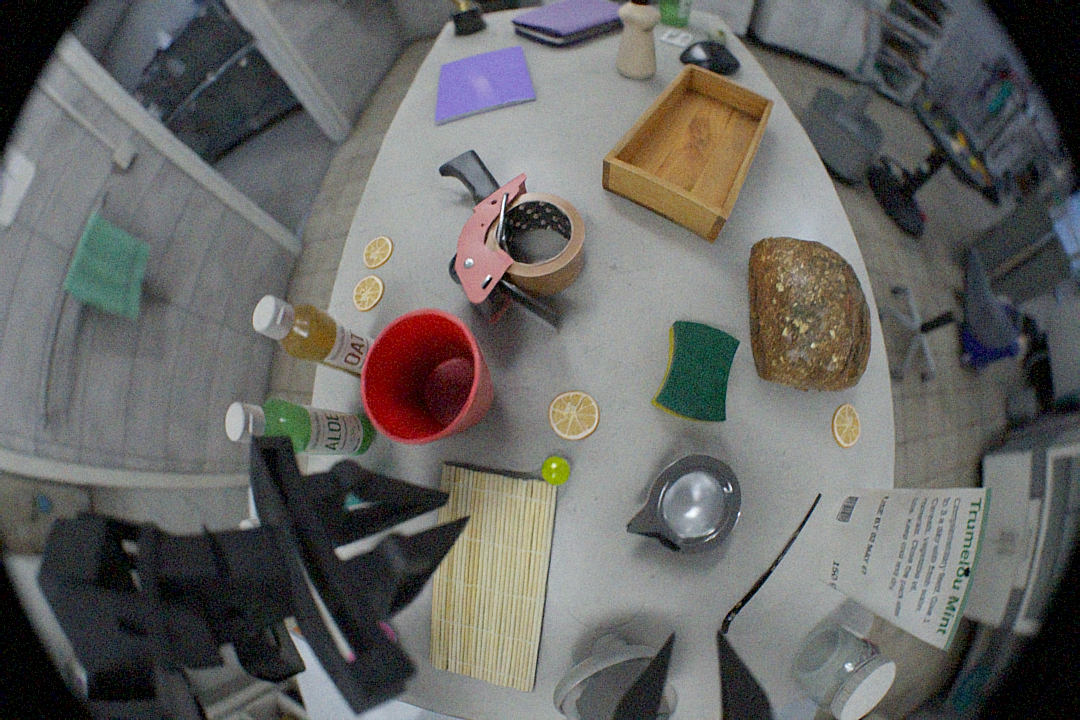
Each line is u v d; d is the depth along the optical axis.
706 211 0.299
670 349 0.312
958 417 0.771
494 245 0.309
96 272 0.381
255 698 0.676
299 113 2.046
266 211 1.688
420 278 0.378
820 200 0.334
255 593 0.082
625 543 0.278
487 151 0.419
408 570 0.118
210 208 0.890
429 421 0.311
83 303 0.366
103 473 0.410
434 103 0.476
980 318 0.440
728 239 0.338
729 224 0.342
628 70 0.415
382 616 0.119
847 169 1.073
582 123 0.411
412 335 0.281
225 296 1.051
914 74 0.876
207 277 0.941
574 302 0.343
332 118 1.537
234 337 1.118
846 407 0.268
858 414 0.265
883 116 1.267
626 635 0.252
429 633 0.275
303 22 0.986
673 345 0.300
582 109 0.420
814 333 0.230
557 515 0.294
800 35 1.234
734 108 0.379
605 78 0.438
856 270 0.303
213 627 0.061
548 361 0.332
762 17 1.296
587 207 0.371
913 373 0.898
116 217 0.446
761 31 1.400
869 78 0.659
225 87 1.480
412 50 1.997
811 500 0.255
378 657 0.078
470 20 0.518
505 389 0.331
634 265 0.345
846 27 0.933
